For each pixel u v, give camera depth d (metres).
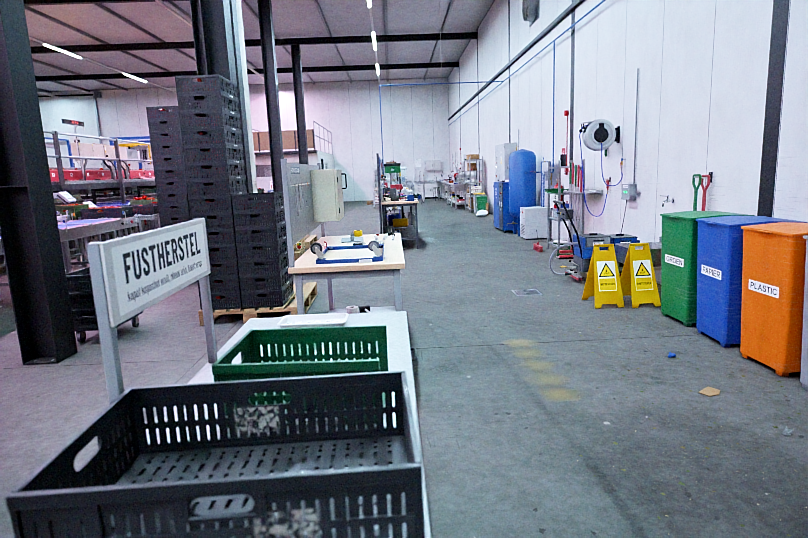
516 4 12.502
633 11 6.662
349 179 27.811
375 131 27.433
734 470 2.484
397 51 20.782
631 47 6.759
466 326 4.924
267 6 13.049
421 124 27.450
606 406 3.190
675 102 5.783
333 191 4.150
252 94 26.911
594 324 4.830
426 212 18.520
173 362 4.263
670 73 5.859
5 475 2.690
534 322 4.965
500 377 3.695
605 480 2.446
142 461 1.144
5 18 3.919
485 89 16.923
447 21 16.856
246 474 1.078
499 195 11.961
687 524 2.129
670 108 5.891
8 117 4.130
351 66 22.601
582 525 2.147
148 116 6.960
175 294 6.804
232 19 8.619
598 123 7.148
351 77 26.011
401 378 1.188
